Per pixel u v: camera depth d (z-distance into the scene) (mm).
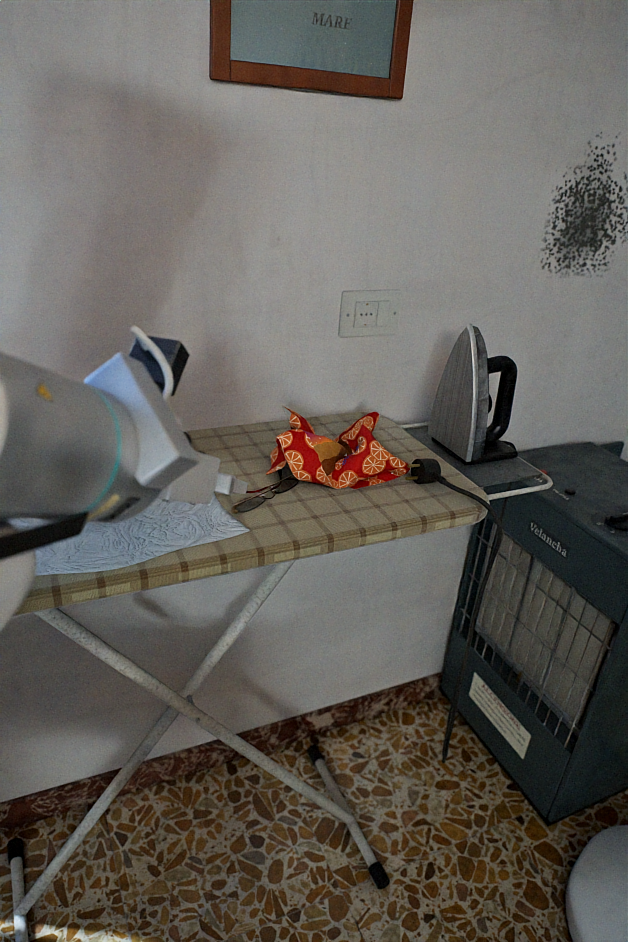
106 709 1302
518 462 1042
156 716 1367
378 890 1272
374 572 1441
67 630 863
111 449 423
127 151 874
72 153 848
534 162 1140
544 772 1345
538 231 1211
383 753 1567
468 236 1153
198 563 728
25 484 358
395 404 1255
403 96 993
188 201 935
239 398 1112
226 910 1219
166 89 859
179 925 1188
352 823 1371
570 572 1205
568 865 1340
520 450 1458
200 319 1022
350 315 1119
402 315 1171
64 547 731
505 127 1087
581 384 1444
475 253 1176
